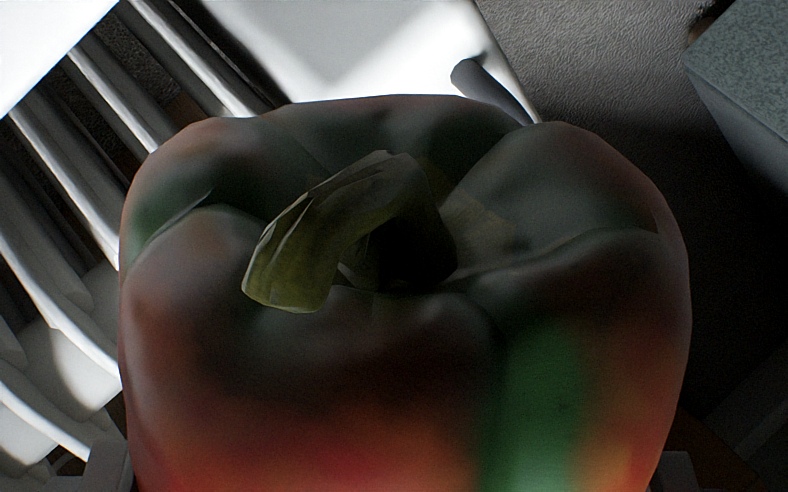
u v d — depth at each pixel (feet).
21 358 2.278
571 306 0.579
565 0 5.371
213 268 0.568
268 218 0.623
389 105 0.692
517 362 0.578
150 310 0.571
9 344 2.263
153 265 0.583
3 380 2.152
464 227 0.649
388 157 0.561
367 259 0.613
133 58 4.443
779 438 7.788
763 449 7.802
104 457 0.657
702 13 5.869
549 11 5.358
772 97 5.326
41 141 2.300
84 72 2.344
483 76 2.168
